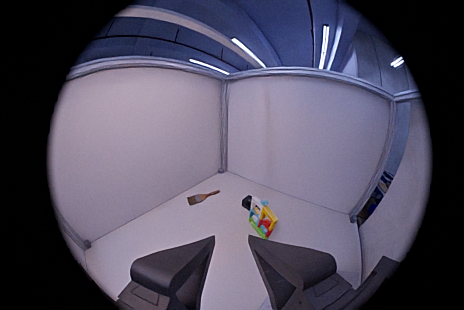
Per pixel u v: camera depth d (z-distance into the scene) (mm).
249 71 529
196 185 755
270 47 1994
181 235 385
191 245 53
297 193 658
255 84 581
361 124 312
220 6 498
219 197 662
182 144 584
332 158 468
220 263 296
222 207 586
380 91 152
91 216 143
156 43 1150
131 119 306
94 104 128
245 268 281
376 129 256
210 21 1033
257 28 1263
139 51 1015
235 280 233
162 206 521
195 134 642
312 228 430
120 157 301
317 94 410
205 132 705
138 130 351
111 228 239
